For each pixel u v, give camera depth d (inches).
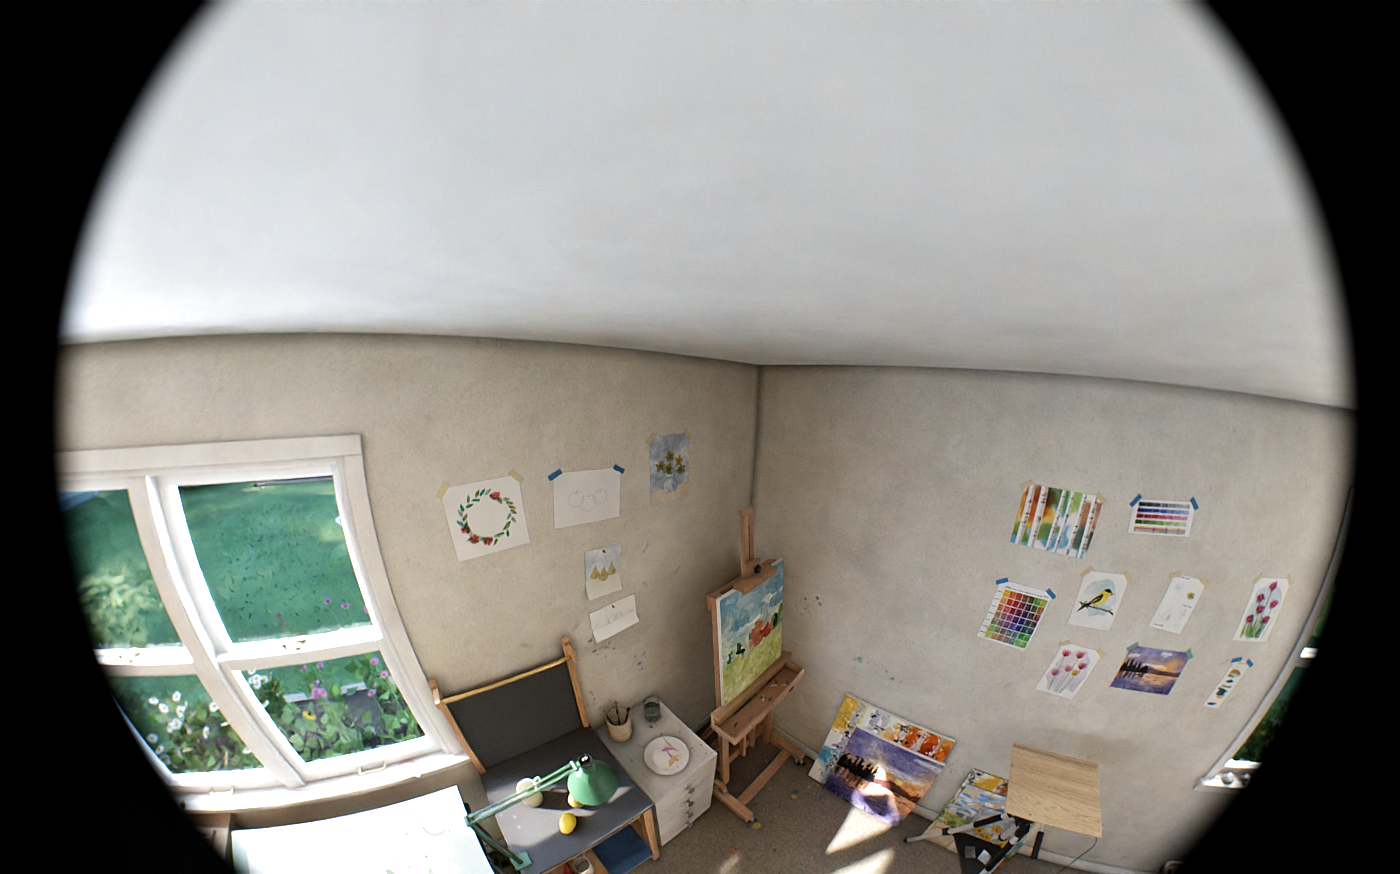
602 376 40.66
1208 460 12.35
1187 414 14.91
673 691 56.18
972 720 31.89
